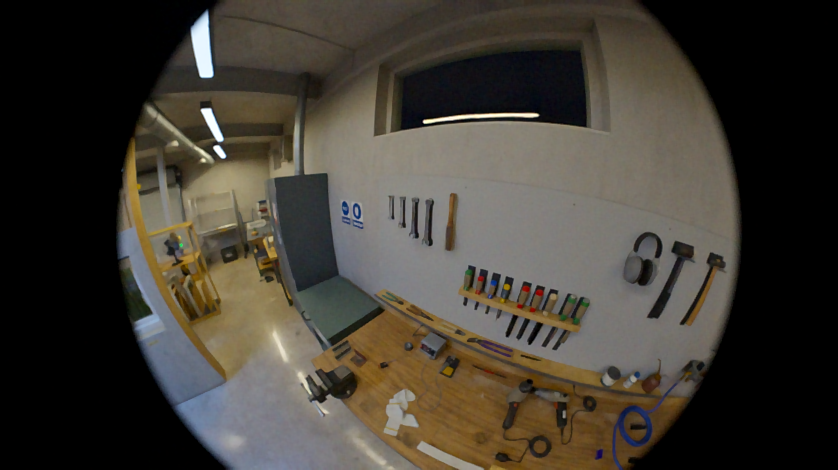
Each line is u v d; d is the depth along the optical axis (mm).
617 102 309
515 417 514
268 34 437
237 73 608
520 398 538
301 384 551
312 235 1428
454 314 914
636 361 350
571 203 495
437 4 503
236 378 829
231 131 1541
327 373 620
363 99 972
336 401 1067
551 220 550
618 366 409
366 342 979
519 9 333
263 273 2794
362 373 760
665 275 290
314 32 591
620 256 410
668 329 261
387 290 1215
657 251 297
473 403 622
